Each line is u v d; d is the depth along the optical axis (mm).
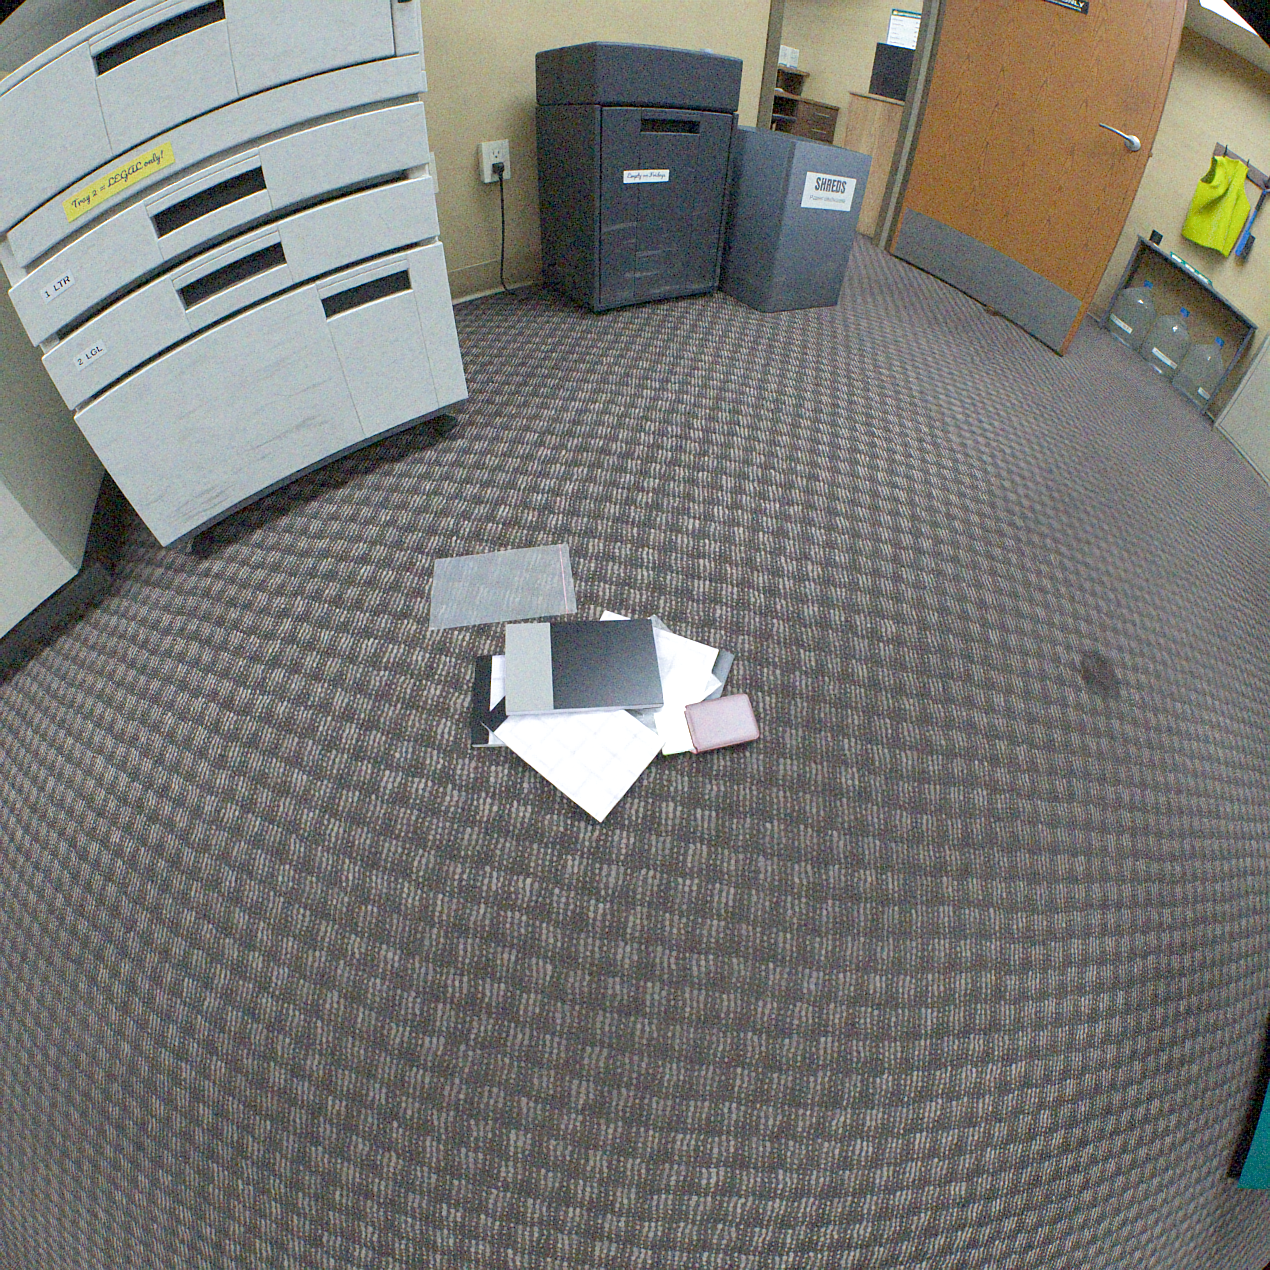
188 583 704
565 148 825
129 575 716
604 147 769
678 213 984
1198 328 1433
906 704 626
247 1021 396
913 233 1621
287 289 516
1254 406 1167
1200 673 666
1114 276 1767
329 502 792
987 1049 397
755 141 854
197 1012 388
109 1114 271
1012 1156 312
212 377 519
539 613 682
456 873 512
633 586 708
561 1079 406
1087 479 953
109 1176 211
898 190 1552
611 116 710
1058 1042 383
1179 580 802
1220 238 908
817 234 1046
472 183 955
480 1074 403
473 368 1009
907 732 606
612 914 498
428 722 599
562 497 794
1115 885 481
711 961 473
